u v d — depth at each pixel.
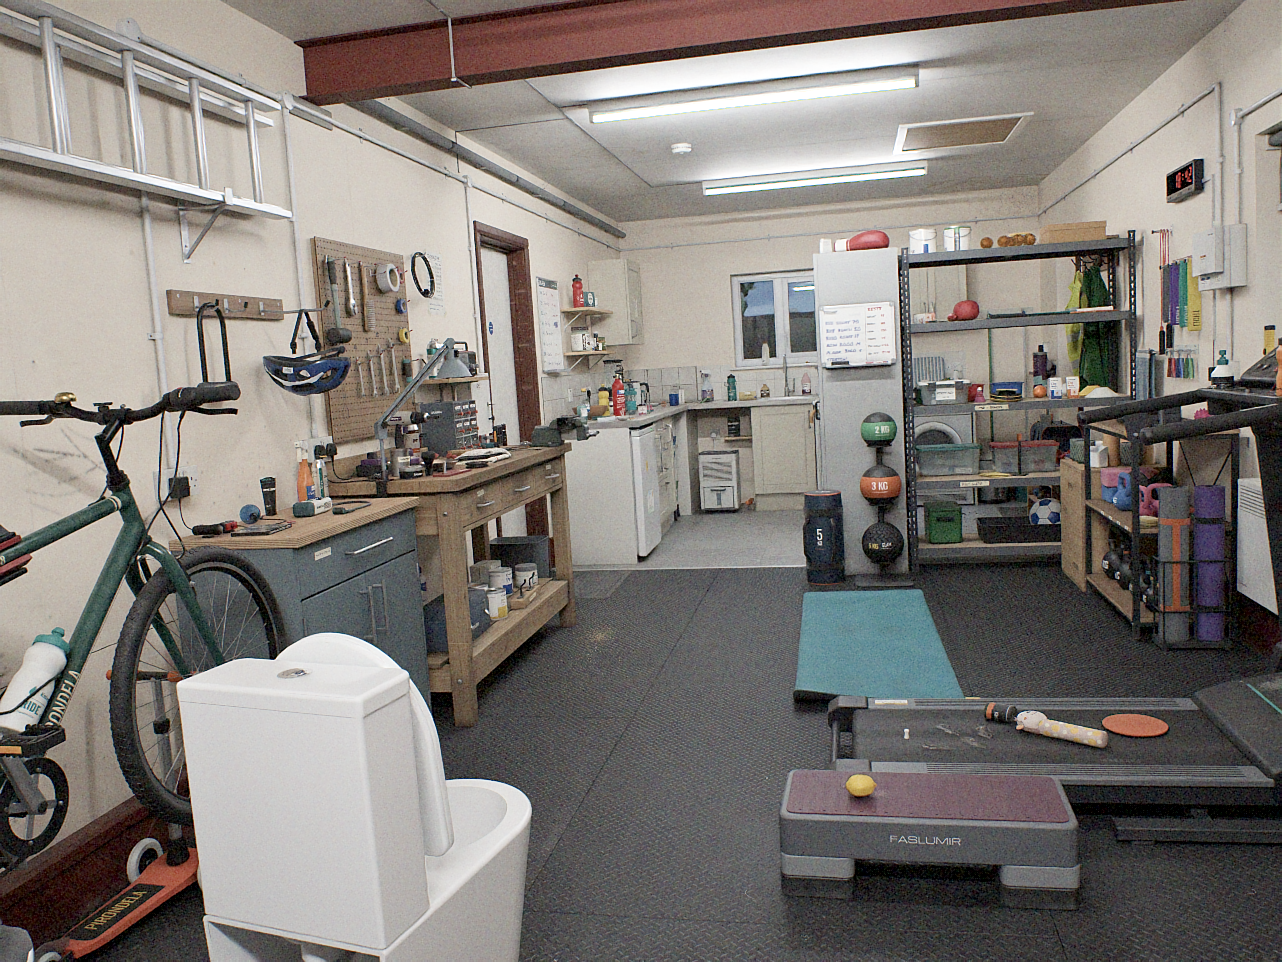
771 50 4.131
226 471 3.167
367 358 4.077
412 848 1.576
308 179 3.721
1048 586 5.169
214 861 1.611
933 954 2.084
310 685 1.535
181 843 2.539
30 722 1.802
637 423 6.357
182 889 2.547
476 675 3.722
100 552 2.616
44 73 2.330
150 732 2.773
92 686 2.567
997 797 2.344
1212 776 2.495
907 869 2.438
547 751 3.357
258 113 3.410
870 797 2.394
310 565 2.803
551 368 6.653
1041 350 7.952
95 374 2.622
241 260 3.286
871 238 5.558
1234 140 3.927
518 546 5.118
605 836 2.717
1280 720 2.666
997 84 4.875
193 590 2.248
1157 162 4.987
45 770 1.808
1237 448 3.965
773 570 5.996
